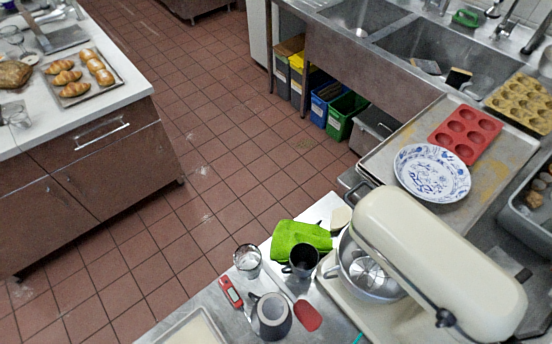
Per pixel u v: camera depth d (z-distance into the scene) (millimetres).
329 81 2432
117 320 1670
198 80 2921
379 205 613
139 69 3028
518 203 1069
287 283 911
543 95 1368
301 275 855
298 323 846
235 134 2497
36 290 1766
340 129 2314
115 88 1456
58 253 1898
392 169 1087
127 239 1953
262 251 970
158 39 3353
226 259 1872
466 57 1773
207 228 1996
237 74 2975
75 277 1809
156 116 1623
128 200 1881
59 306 1713
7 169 1300
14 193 1386
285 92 2659
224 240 1948
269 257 959
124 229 1994
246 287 904
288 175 2251
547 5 1517
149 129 1647
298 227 1016
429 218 596
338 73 1941
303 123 2570
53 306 1713
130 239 1952
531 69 1535
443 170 1068
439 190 1019
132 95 1431
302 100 2437
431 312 586
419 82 1512
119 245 1930
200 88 2849
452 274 531
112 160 1618
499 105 1368
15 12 1901
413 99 1599
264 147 2413
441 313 533
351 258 886
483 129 1159
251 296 872
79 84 1404
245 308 870
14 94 1432
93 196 1687
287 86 2595
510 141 1166
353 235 678
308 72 2229
